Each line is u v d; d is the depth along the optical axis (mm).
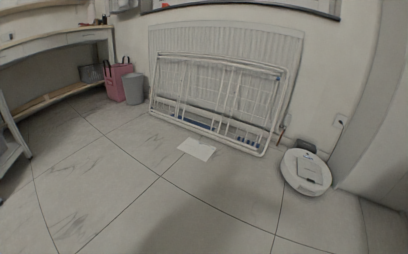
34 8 701
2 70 675
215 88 977
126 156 790
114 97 1477
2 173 360
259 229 470
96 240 382
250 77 778
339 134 681
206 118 1222
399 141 253
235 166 773
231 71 859
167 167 747
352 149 518
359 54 422
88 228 413
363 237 296
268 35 636
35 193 454
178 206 562
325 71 601
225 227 487
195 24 816
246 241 433
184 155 832
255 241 429
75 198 509
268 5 603
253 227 480
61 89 1349
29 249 232
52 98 1122
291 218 491
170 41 980
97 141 882
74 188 553
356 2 286
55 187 525
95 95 1671
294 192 608
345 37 436
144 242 417
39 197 446
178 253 397
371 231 296
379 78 333
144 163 758
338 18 397
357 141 487
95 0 1305
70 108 1330
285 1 607
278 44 631
